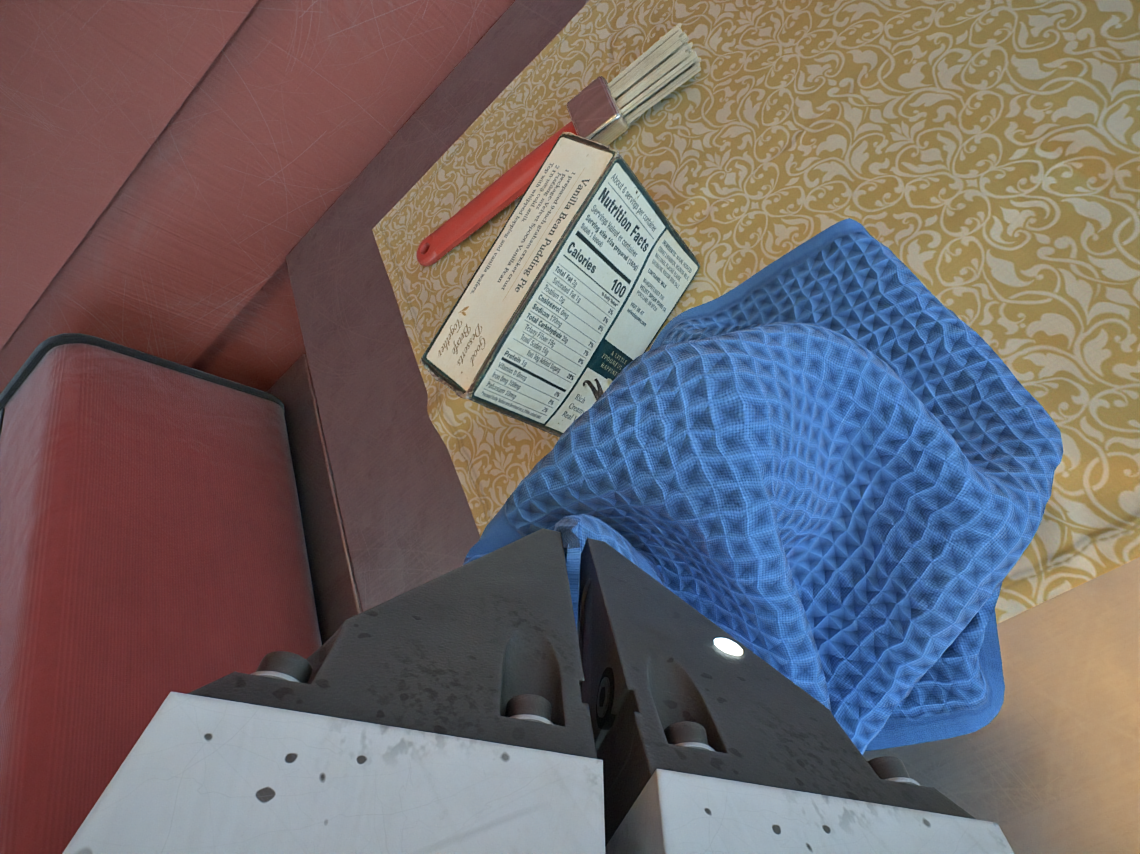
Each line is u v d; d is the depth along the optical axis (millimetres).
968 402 196
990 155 227
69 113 393
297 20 408
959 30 248
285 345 612
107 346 466
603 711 82
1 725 306
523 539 115
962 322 207
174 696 53
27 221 430
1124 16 216
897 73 257
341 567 488
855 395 173
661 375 161
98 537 377
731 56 311
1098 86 214
